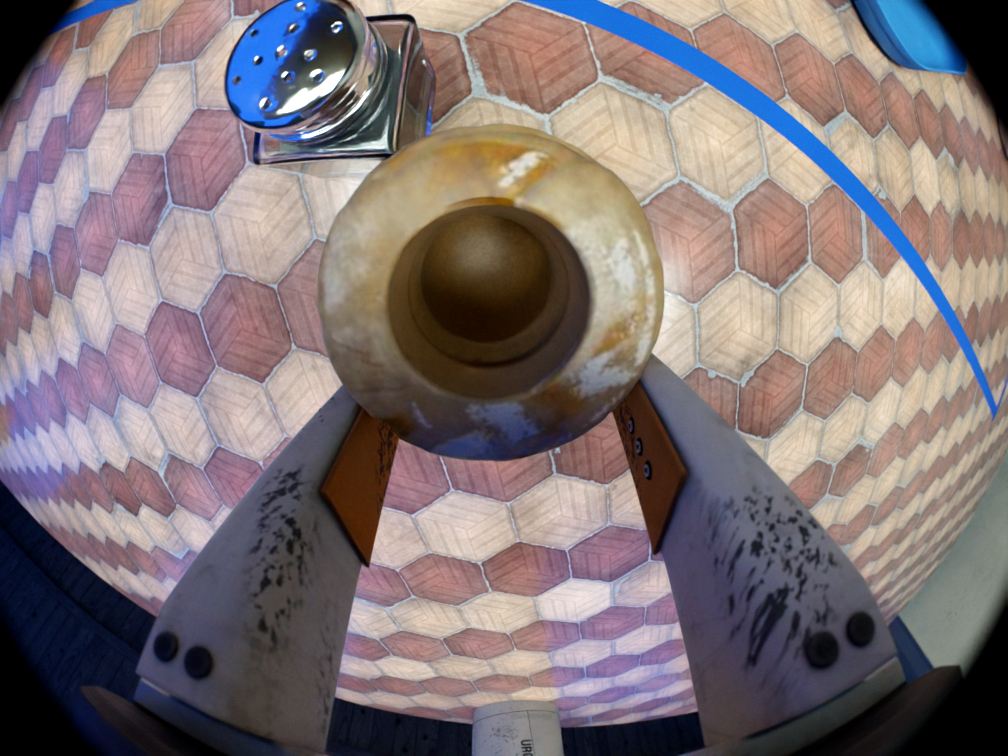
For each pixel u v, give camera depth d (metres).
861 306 0.159
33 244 0.123
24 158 0.095
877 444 0.197
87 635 1.080
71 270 0.135
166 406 0.170
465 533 0.200
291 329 0.158
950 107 0.097
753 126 0.128
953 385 0.185
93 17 0.069
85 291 0.141
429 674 0.266
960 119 0.098
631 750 1.885
